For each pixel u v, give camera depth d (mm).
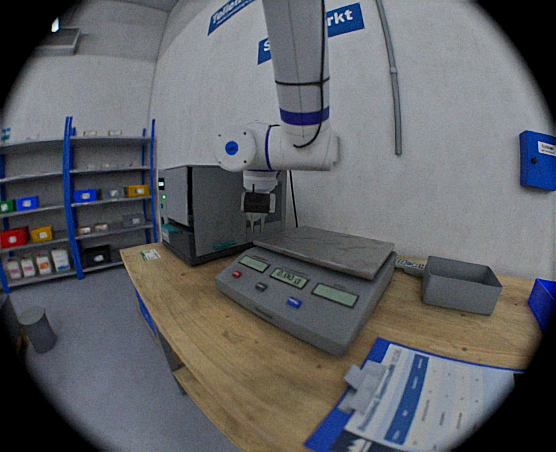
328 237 542
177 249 626
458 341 234
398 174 695
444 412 117
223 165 412
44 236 1426
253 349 285
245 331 328
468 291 303
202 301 411
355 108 764
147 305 384
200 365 240
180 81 1844
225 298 431
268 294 369
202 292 447
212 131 1469
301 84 286
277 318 327
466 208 531
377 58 645
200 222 576
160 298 399
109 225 2367
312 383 218
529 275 342
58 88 1448
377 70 661
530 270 340
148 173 2800
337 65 771
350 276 367
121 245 2689
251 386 213
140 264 557
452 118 513
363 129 759
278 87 315
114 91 2163
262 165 444
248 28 1094
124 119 2417
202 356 258
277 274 407
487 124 423
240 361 258
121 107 2327
